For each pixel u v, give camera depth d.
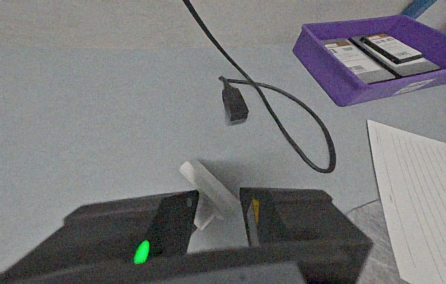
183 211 0.077
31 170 0.145
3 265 0.115
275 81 0.261
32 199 0.134
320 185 0.171
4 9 0.220
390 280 0.136
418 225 0.162
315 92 0.259
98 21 0.246
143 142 0.170
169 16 0.262
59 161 0.151
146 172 0.154
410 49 0.295
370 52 0.293
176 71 0.240
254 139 0.192
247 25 0.315
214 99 0.220
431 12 0.477
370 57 0.293
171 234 0.059
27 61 0.209
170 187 0.149
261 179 0.165
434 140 0.228
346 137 0.214
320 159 0.189
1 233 0.123
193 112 0.202
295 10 0.322
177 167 0.160
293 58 0.308
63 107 0.181
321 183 0.172
